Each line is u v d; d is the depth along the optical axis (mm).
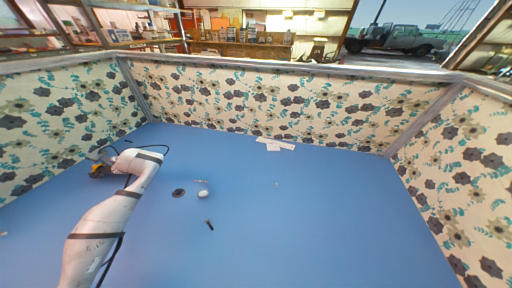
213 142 1211
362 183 929
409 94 832
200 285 550
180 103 1236
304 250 644
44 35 4005
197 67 995
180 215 747
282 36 2045
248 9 7318
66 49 3981
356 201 831
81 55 861
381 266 607
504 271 480
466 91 722
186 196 829
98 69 983
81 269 337
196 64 983
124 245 642
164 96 1223
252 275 575
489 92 597
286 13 6920
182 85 1115
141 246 640
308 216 759
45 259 598
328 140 1161
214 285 551
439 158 764
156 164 507
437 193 731
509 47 6190
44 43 4032
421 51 9639
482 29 6048
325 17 6851
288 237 682
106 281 552
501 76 5624
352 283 564
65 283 318
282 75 911
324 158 1096
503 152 550
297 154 1123
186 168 988
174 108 1288
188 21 5303
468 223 593
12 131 733
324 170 1005
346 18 6717
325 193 866
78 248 349
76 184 872
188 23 5344
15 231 673
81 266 339
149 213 751
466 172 641
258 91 1015
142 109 1327
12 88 704
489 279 506
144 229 693
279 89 974
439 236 678
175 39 2201
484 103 642
